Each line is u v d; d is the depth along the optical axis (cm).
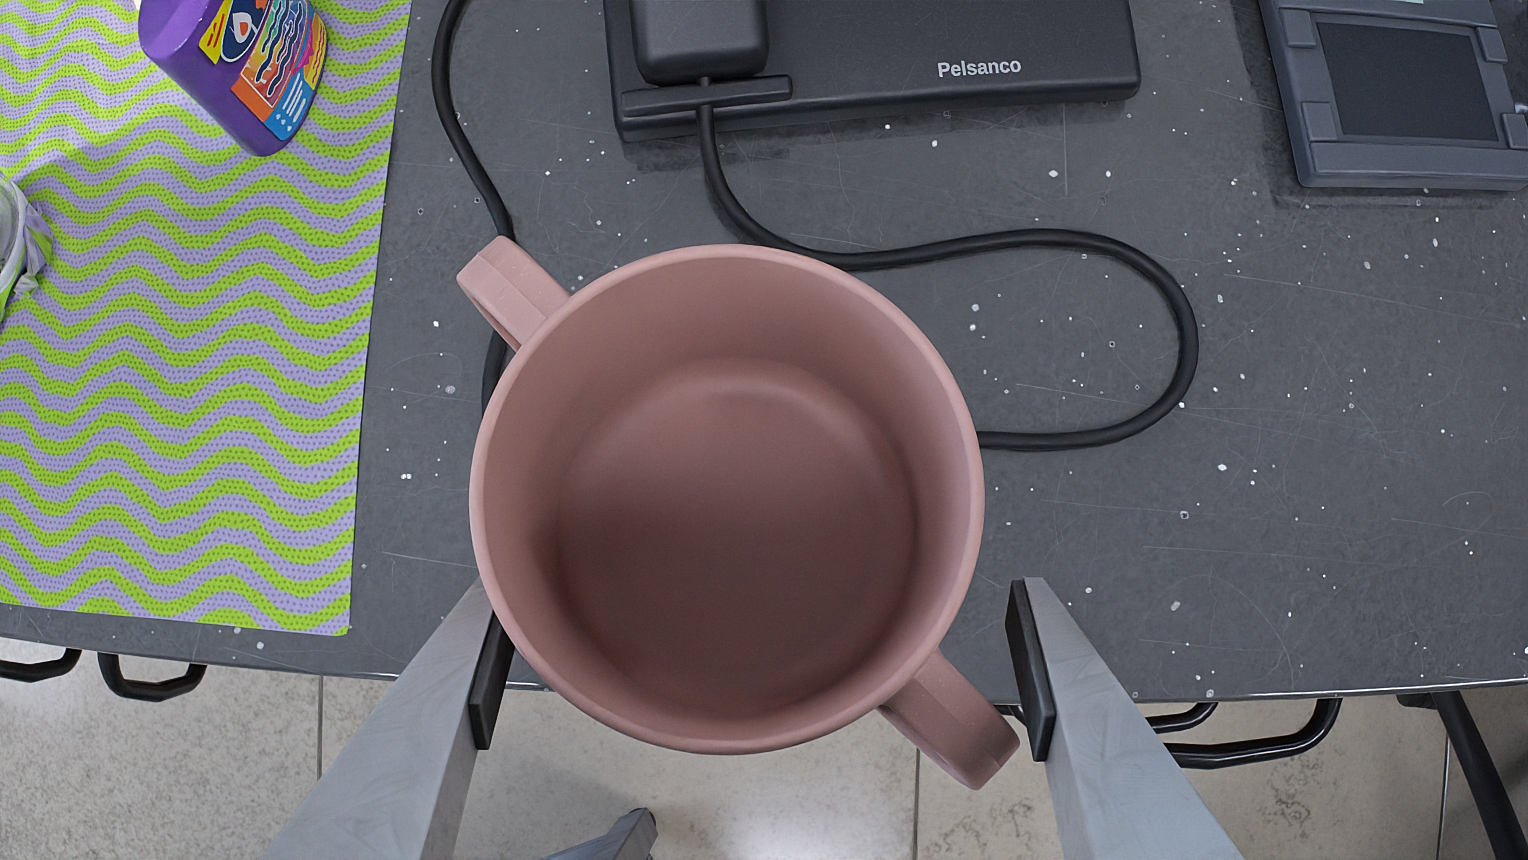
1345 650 43.4
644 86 43.7
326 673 42.8
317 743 119.6
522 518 20.8
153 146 45.5
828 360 22.9
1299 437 44.5
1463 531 44.1
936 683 18.3
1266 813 119.9
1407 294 45.5
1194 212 45.8
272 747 119.4
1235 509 44.1
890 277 45.2
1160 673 43.2
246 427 43.8
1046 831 119.5
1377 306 45.4
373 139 45.6
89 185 45.2
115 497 43.4
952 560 19.0
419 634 43.0
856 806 119.7
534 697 120.8
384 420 44.1
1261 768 120.7
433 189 45.4
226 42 37.6
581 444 23.9
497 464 19.0
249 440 43.8
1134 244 45.5
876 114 45.2
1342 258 45.7
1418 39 45.1
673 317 21.4
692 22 40.6
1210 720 121.4
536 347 18.8
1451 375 45.0
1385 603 43.6
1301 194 46.0
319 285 44.7
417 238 45.1
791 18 43.8
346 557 43.2
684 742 17.7
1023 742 120.9
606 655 23.3
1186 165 46.1
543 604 20.7
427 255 45.1
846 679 22.2
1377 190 46.1
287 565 43.2
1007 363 44.8
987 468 44.2
